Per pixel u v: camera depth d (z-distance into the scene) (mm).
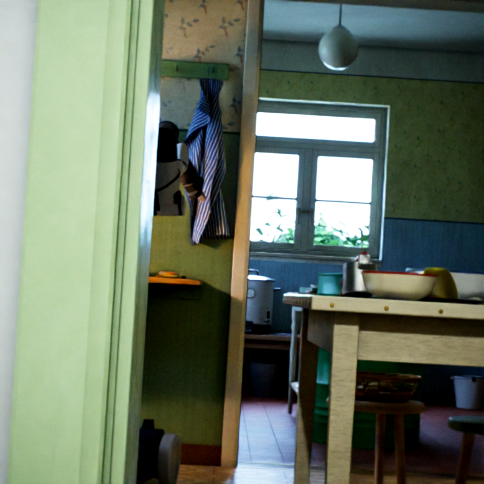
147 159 1002
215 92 5499
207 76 5569
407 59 9907
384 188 9916
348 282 3103
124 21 950
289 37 9779
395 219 9859
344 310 2557
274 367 9366
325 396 6621
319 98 9885
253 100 5569
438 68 9908
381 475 4042
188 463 5516
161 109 5577
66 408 934
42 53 942
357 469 5688
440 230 9862
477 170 9883
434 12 8658
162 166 4743
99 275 942
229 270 5556
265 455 5993
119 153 948
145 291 1076
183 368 5537
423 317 2628
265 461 5777
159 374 5534
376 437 4036
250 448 6230
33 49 960
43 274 936
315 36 9685
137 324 999
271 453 6082
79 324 937
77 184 940
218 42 5592
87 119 942
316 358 3649
